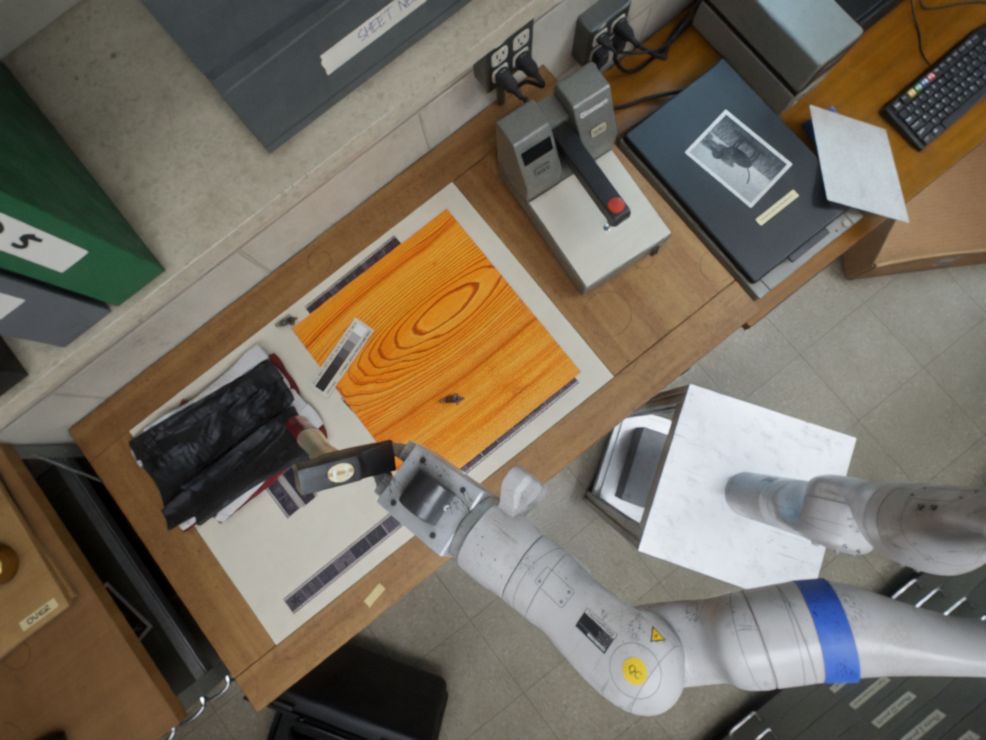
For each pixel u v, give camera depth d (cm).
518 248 98.2
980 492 42.3
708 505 102.6
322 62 39.0
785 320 183.9
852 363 181.2
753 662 36.4
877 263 170.4
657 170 104.9
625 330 95.7
